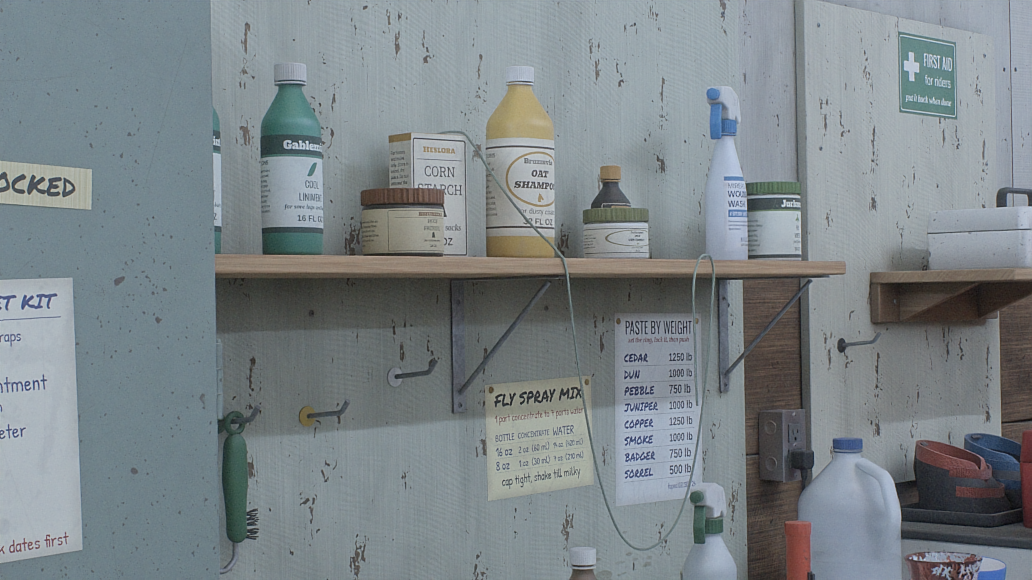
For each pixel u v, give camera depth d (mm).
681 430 2575
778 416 2724
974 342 3214
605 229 2223
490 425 2282
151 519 1342
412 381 2182
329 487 2081
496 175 2122
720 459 2644
